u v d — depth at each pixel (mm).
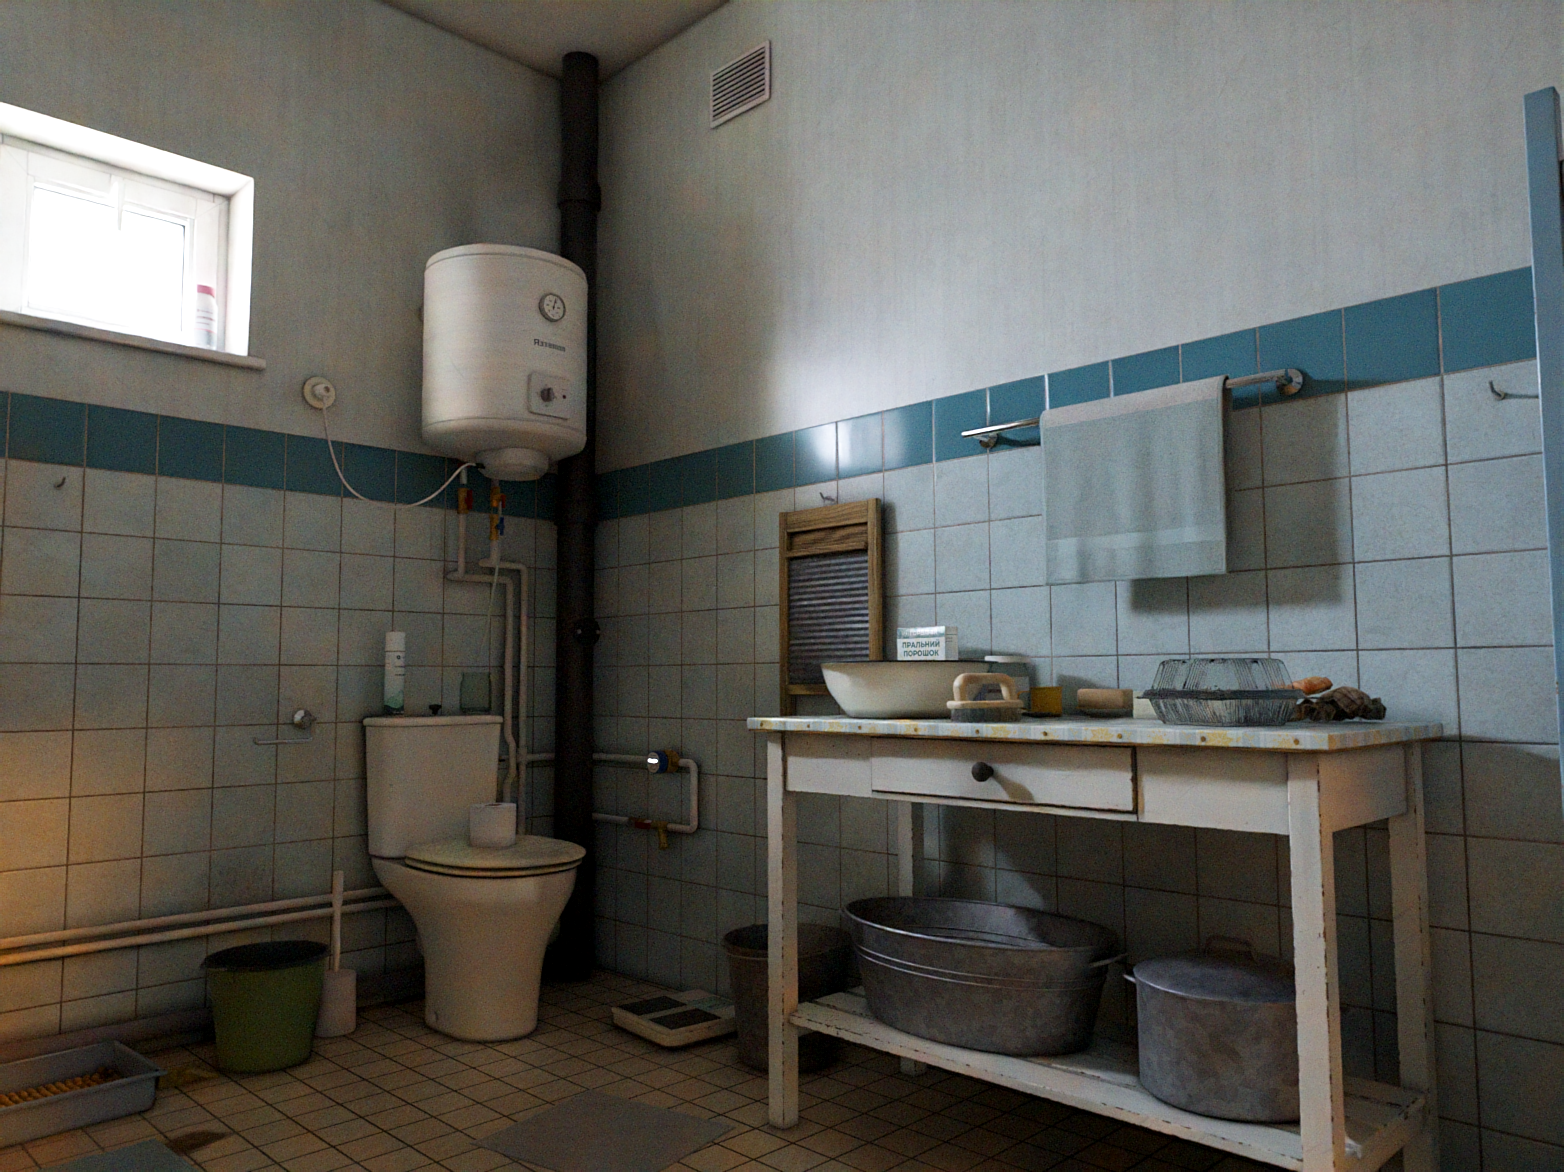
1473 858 1797
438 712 3188
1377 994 1885
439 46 3311
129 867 2618
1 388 2494
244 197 2944
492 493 3230
